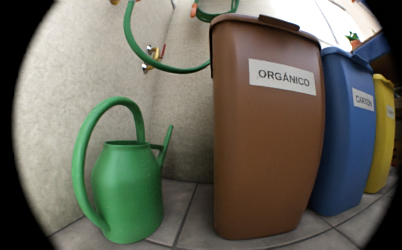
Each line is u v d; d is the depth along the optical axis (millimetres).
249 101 202
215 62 228
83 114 210
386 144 170
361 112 186
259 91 201
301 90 198
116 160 182
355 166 188
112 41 258
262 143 201
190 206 358
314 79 197
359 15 589
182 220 278
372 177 199
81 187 106
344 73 193
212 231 239
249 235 201
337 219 173
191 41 620
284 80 199
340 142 211
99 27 190
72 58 147
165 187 475
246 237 201
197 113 591
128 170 189
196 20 632
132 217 168
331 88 229
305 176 198
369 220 97
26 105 62
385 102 171
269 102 200
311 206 274
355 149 189
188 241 198
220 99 218
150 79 548
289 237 181
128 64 366
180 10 647
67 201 132
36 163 79
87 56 188
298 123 199
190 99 597
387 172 167
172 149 586
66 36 110
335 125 226
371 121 180
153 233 203
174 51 620
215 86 231
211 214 315
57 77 121
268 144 200
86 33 159
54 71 111
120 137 367
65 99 152
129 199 172
